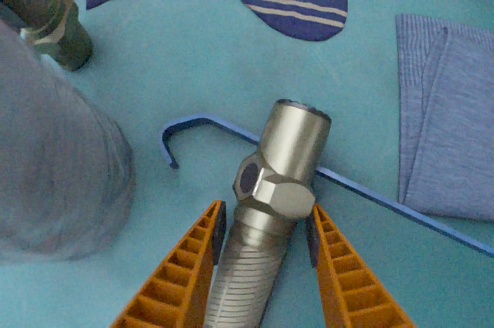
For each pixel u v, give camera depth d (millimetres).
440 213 187
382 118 198
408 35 206
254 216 147
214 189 181
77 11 153
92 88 181
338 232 146
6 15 112
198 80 189
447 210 185
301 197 151
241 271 146
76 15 153
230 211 181
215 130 186
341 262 126
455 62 198
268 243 148
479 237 194
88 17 187
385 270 185
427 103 196
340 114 196
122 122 180
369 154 194
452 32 195
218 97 189
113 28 188
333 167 191
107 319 162
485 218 187
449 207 184
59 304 159
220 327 145
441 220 193
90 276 165
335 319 105
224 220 164
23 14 117
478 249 172
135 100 183
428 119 195
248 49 195
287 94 194
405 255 188
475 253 193
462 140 193
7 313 152
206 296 124
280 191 145
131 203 175
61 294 160
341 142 193
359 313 97
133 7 191
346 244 136
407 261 187
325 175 175
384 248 187
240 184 154
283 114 150
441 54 198
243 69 193
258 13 198
